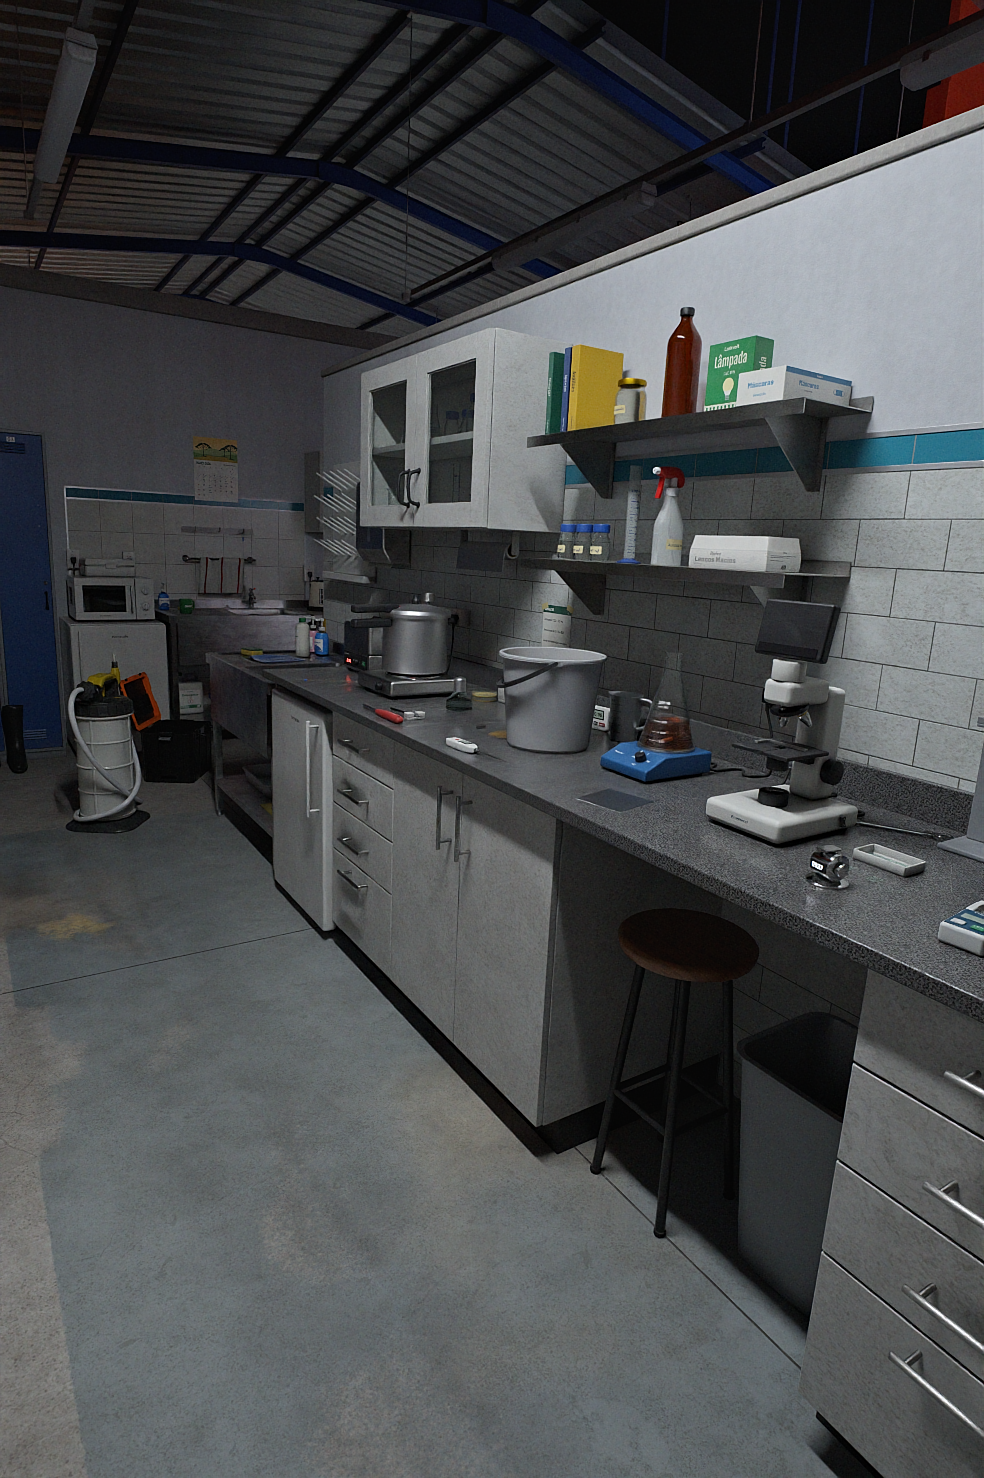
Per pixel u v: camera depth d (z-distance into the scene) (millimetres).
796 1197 1547
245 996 2607
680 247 2138
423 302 11526
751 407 1728
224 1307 1545
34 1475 1248
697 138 6738
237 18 5634
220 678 3936
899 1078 1133
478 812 2020
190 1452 1292
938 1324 1112
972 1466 1085
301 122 7342
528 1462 1302
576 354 2227
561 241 4268
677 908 2023
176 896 3304
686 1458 1317
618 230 8683
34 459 4815
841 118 7196
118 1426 1325
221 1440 1312
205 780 4887
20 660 4995
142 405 5433
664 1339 1521
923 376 1641
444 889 2202
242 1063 2273
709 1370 1465
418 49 6268
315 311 12925
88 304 5150
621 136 7064
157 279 12069
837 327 1788
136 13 5464
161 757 4772
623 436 2269
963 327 1568
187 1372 1419
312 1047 2360
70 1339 1466
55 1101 2083
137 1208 1764
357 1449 1309
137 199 8831
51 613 5031
